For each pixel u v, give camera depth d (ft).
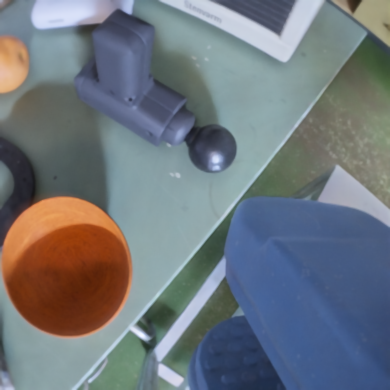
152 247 1.073
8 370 0.863
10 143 1.072
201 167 1.045
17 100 1.140
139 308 1.028
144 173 1.121
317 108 4.516
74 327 0.884
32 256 0.964
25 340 0.964
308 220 0.180
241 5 1.053
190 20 1.277
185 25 1.269
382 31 4.432
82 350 0.980
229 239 0.174
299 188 4.230
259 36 1.144
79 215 0.978
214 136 1.002
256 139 1.181
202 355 0.209
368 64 4.833
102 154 1.123
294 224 0.170
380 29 4.430
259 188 4.183
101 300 0.964
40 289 0.952
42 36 1.211
